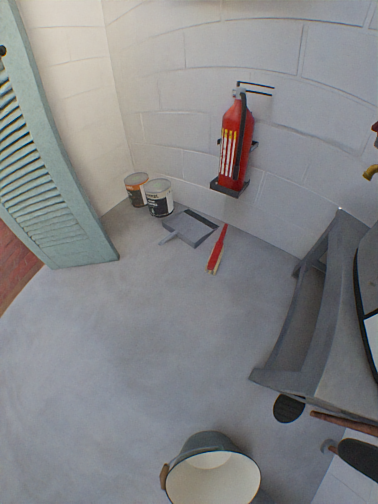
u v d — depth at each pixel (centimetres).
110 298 69.3
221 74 37.1
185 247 84.2
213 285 71.2
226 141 46.4
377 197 31.6
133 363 53.0
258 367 49.6
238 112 37.8
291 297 64.6
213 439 28.5
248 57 27.4
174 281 73.3
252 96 38.7
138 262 80.2
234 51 27.4
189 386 47.7
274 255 78.5
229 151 48.4
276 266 74.6
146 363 53.1
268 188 62.5
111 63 46.9
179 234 84.8
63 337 57.7
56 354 52.7
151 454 30.8
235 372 49.5
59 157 35.5
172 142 73.4
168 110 60.3
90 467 23.2
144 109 65.1
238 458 25.1
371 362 14.2
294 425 32.3
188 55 34.8
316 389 15.8
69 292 71.2
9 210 43.5
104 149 80.2
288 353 50.8
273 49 21.2
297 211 60.5
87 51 33.4
